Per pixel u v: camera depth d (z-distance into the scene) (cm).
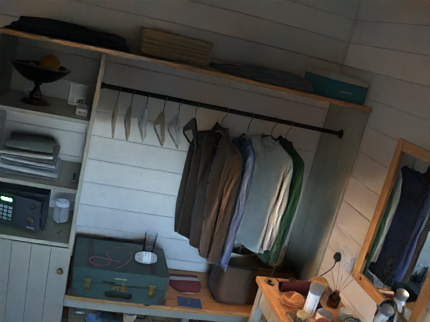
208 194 262.3
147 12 258.8
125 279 250.8
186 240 303.1
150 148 281.0
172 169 287.4
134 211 290.5
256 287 280.6
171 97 249.2
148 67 267.5
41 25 228.9
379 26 257.1
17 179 226.7
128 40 261.1
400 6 239.7
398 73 233.6
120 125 273.7
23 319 247.7
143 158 281.9
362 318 226.5
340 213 264.9
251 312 257.9
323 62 287.2
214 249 255.8
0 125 247.9
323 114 296.8
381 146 238.2
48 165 235.1
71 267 258.9
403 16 236.0
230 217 260.5
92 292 249.2
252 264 303.1
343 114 276.6
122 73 265.5
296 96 289.9
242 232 282.3
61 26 236.9
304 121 295.6
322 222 278.4
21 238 234.5
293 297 226.1
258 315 254.8
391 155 228.8
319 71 259.6
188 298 273.8
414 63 222.0
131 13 257.7
